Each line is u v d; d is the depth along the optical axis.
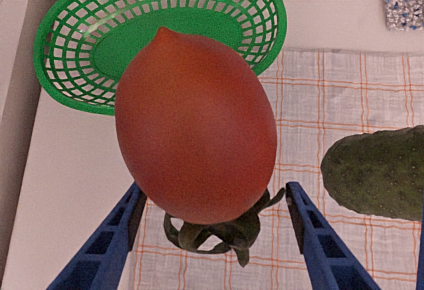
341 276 0.101
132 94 0.113
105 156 0.390
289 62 0.402
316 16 0.416
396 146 0.182
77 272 0.102
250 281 0.347
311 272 0.110
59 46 0.400
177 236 0.147
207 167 0.108
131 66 0.120
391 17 0.399
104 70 0.413
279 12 0.367
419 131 0.176
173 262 0.356
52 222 0.376
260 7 0.424
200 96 0.108
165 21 0.424
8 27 0.408
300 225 0.120
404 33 0.403
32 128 0.438
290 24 0.416
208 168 0.108
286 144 0.378
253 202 0.122
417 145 0.170
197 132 0.107
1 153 0.383
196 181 0.108
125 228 0.118
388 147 0.186
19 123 0.412
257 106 0.116
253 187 0.117
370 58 0.396
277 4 0.370
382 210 0.192
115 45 0.421
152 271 0.356
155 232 0.365
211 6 0.429
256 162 0.115
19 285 0.362
